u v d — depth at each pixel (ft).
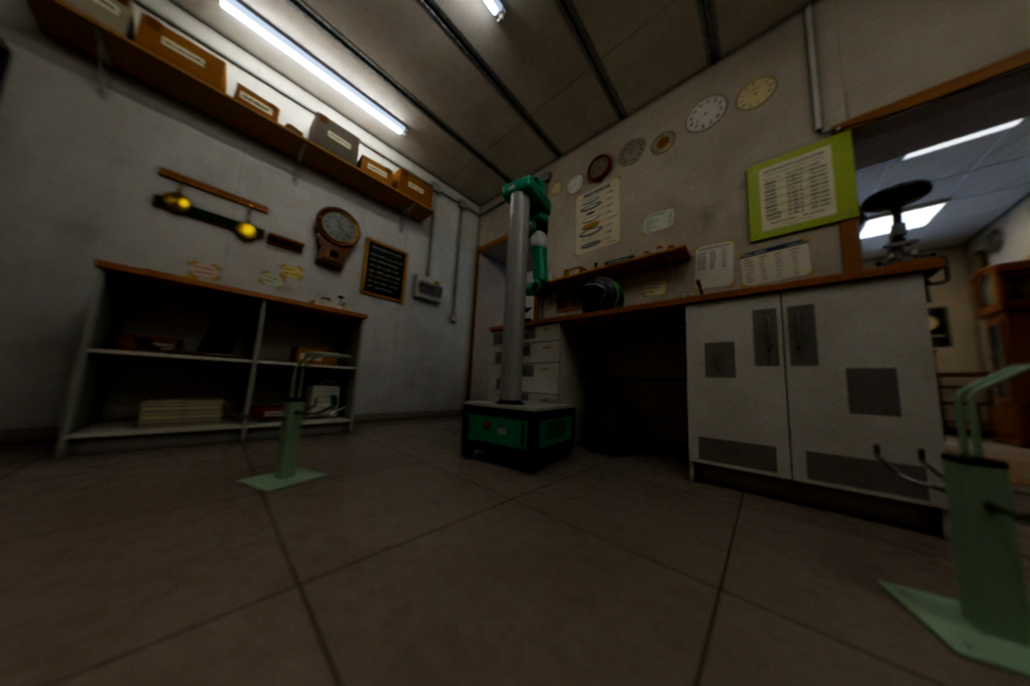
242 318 5.952
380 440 5.902
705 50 6.215
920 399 2.876
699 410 4.149
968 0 4.197
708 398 4.092
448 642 1.407
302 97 7.442
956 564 1.735
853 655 1.442
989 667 1.411
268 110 6.284
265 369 6.624
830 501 3.336
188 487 3.103
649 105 7.417
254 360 5.353
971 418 1.709
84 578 1.713
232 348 6.228
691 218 6.402
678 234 6.549
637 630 1.531
